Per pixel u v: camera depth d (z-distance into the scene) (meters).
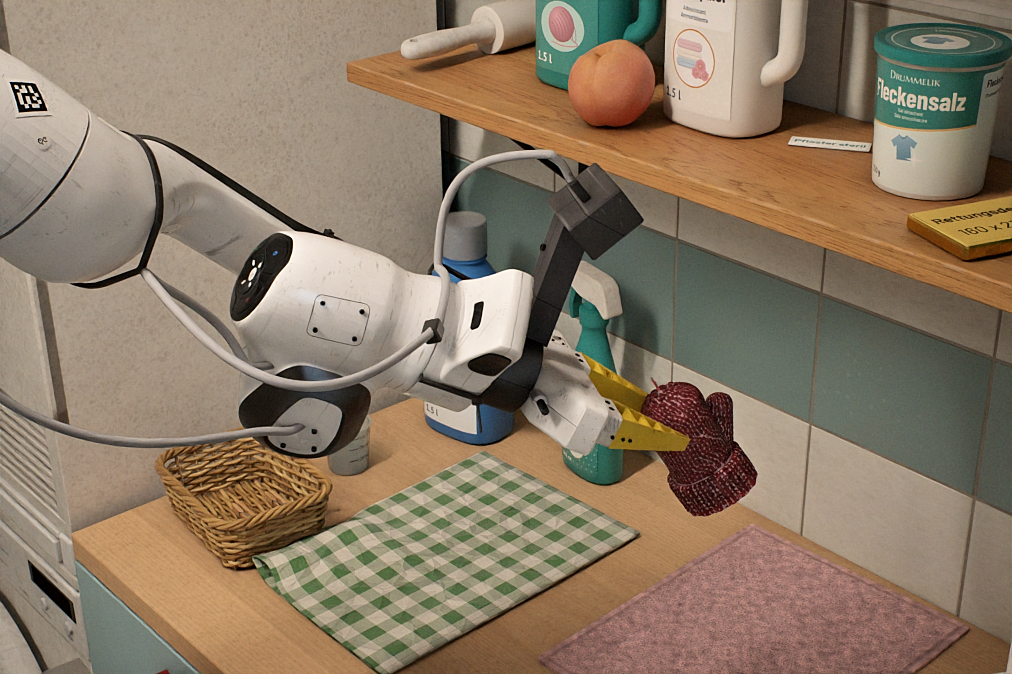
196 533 1.658
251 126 1.687
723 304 1.648
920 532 1.529
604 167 1.369
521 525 1.674
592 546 1.631
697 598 1.549
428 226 1.909
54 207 0.937
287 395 1.061
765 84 1.360
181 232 1.104
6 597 1.996
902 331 1.471
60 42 1.508
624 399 1.178
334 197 1.796
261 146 1.704
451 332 1.053
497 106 1.484
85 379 1.651
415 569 1.599
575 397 1.063
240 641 1.502
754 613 1.525
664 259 1.699
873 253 1.164
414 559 1.614
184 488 1.631
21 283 1.585
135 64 1.569
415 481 1.773
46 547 1.761
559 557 1.612
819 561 1.606
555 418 1.072
